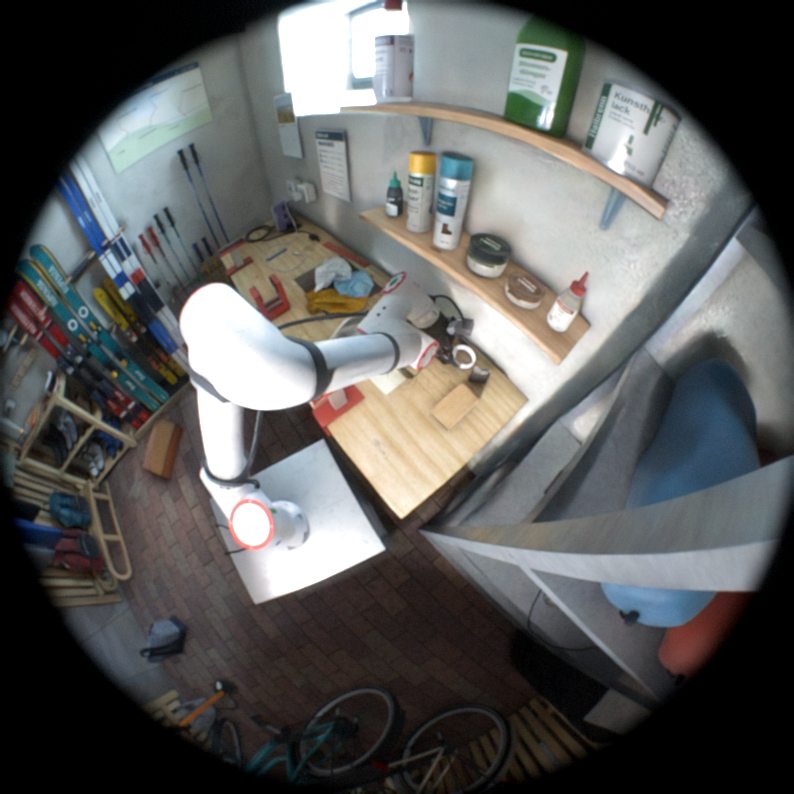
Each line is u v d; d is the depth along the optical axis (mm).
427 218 538
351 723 614
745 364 179
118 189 569
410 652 1081
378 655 1068
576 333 452
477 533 395
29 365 535
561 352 430
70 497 838
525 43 90
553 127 182
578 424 673
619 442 295
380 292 961
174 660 795
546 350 439
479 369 755
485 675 979
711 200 115
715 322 214
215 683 781
